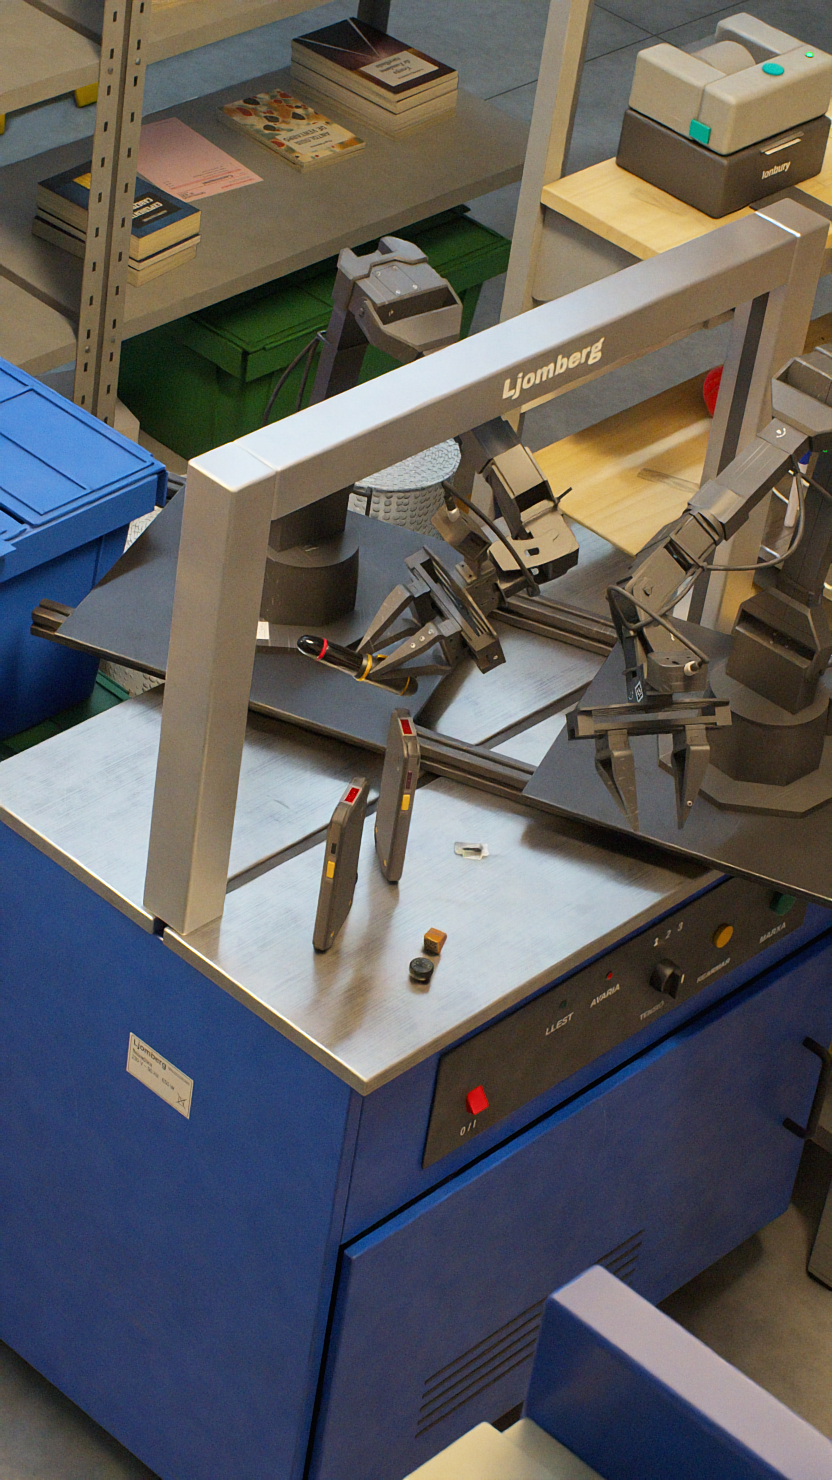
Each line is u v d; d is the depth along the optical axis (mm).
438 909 3524
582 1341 1359
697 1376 1343
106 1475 3959
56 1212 3783
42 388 3961
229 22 4673
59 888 3559
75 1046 3642
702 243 3603
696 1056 3832
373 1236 3506
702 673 3251
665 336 3548
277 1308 3560
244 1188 3524
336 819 3354
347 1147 3393
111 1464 3972
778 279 3655
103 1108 3648
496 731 3767
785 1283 4326
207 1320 3656
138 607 3800
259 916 3482
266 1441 3662
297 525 3761
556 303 3472
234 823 3591
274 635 3774
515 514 3449
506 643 3895
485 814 3653
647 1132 3836
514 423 4155
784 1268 4346
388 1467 3773
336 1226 3455
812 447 3437
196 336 5150
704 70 3917
